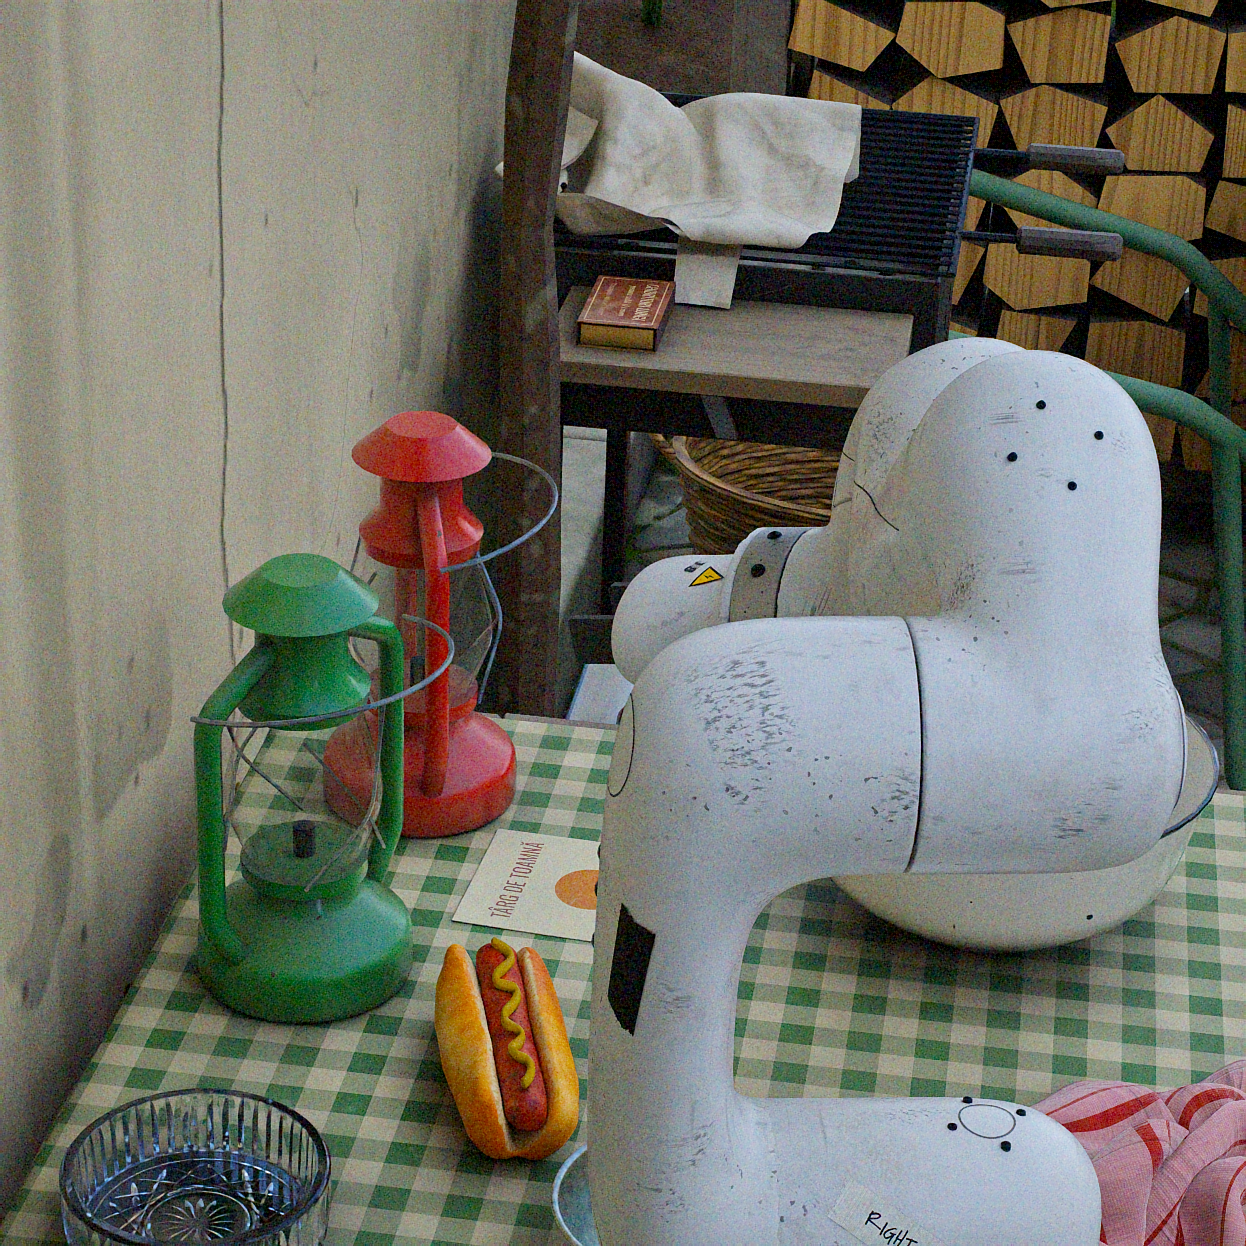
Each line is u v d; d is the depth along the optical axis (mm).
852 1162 1015
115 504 1656
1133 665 911
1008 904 1596
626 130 2569
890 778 898
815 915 1712
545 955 1665
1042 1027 1619
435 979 1640
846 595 1155
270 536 2014
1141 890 1625
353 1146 1504
